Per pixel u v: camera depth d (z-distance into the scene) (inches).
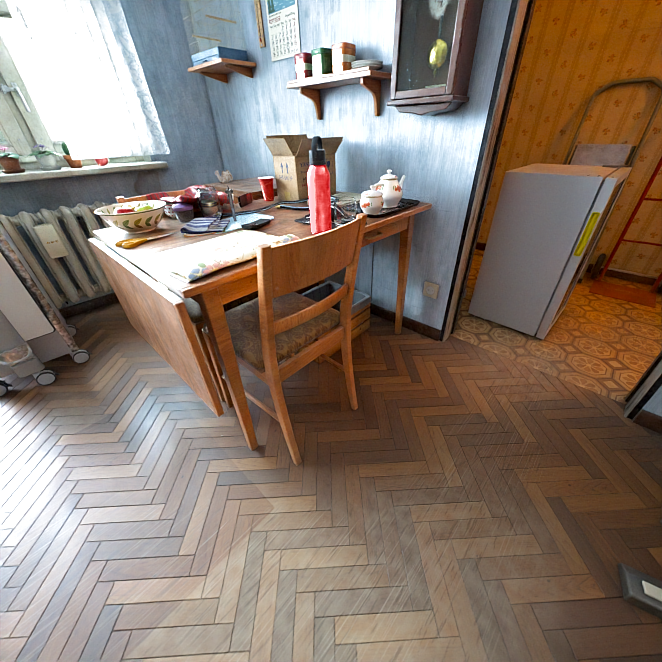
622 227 88.16
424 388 56.15
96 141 67.80
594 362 60.97
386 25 48.39
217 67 69.94
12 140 66.36
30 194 68.30
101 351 68.21
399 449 45.52
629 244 88.72
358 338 70.01
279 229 42.59
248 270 30.83
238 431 48.97
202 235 40.89
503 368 60.14
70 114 63.03
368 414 51.24
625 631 28.64
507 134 97.02
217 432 48.91
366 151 60.48
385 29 48.73
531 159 95.63
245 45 68.41
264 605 30.86
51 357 60.29
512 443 45.91
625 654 27.41
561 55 81.63
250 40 68.14
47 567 34.05
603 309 78.22
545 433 47.23
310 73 57.54
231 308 48.37
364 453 45.09
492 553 34.13
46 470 44.02
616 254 91.66
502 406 51.99
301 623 29.66
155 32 73.72
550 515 37.31
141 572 33.44
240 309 45.52
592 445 45.28
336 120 62.06
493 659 27.35
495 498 39.17
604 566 32.88
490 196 108.07
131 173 80.44
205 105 87.31
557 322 73.61
